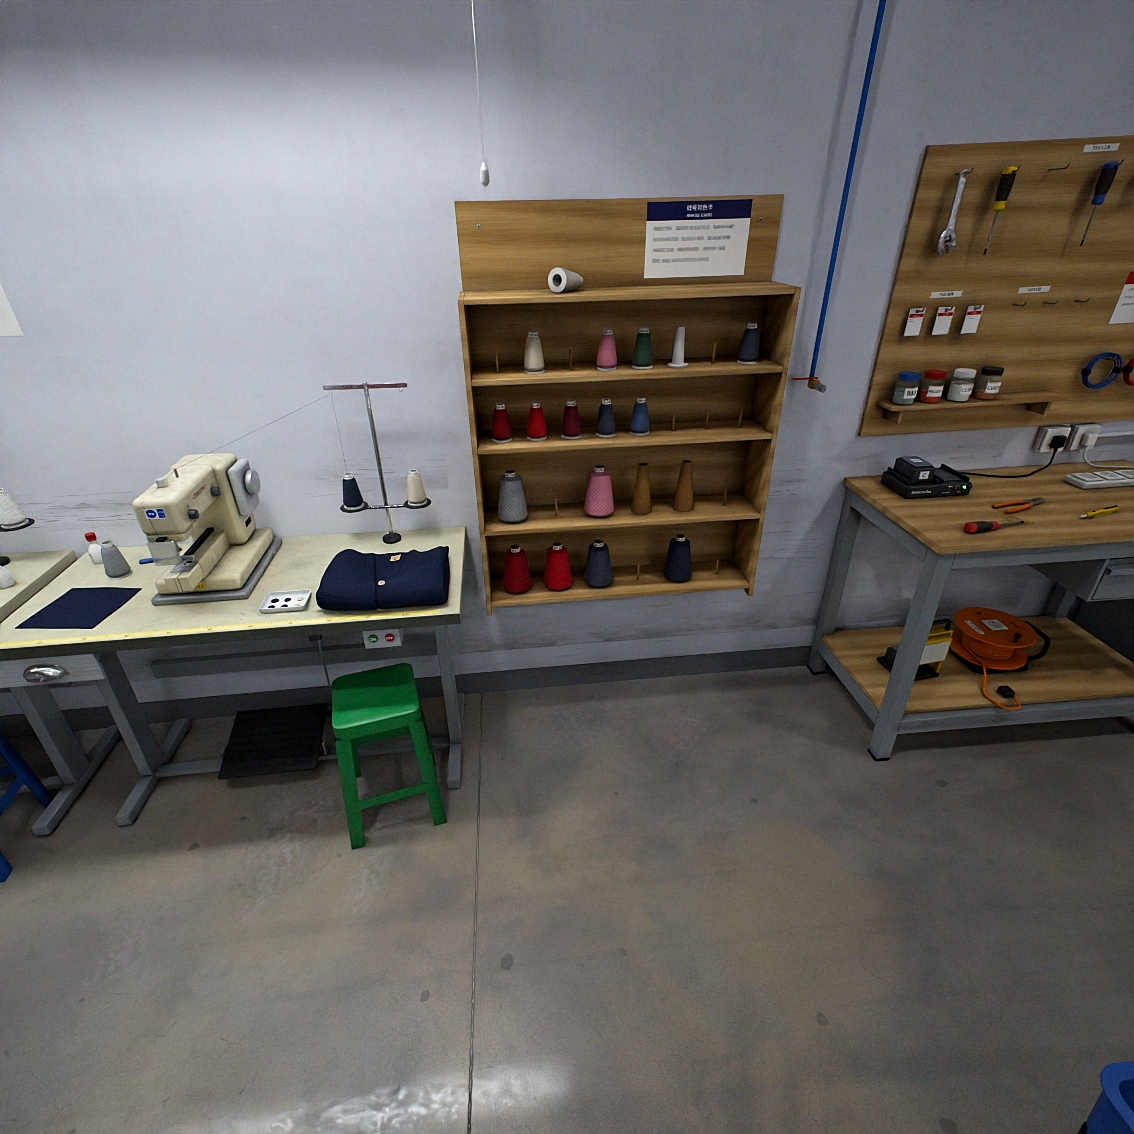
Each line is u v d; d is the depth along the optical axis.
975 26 1.673
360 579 1.729
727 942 1.676
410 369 1.915
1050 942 1.680
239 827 2.015
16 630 1.675
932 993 1.573
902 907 1.757
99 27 1.491
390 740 2.326
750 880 1.826
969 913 1.744
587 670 2.551
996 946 1.670
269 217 1.693
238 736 2.189
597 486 2.006
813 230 1.856
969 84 1.731
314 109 1.596
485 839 1.954
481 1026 1.518
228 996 1.591
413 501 2.010
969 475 2.242
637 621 2.467
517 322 1.871
